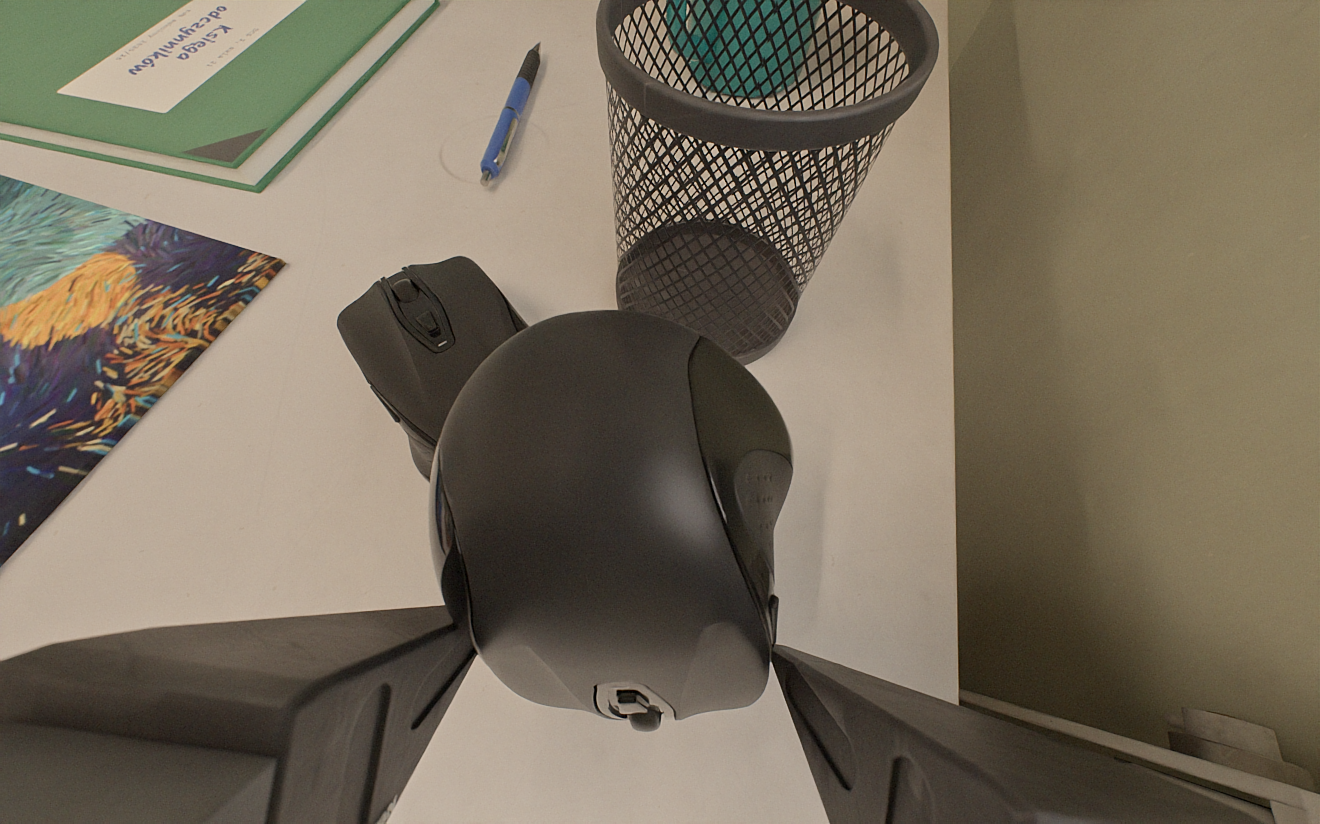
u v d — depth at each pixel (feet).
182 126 0.679
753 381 0.206
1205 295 0.749
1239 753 0.378
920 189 0.708
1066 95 1.259
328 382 0.540
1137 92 1.012
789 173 0.722
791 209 0.325
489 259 0.632
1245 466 0.634
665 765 0.378
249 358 0.554
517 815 0.362
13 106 0.697
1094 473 0.858
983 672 0.986
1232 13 0.841
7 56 0.759
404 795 0.367
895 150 0.751
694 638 0.185
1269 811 0.291
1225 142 0.787
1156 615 0.691
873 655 0.416
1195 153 0.836
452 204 0.681
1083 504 0.862
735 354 0.525
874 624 0.428
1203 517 0.666
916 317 0.594
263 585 0.437
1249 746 0.381
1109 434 0.850
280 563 0.447
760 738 0.387
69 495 0.475
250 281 0.593
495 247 0.642
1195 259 0.782
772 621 0.221
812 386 0.545
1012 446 1.089
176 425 0.513
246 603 0.430
